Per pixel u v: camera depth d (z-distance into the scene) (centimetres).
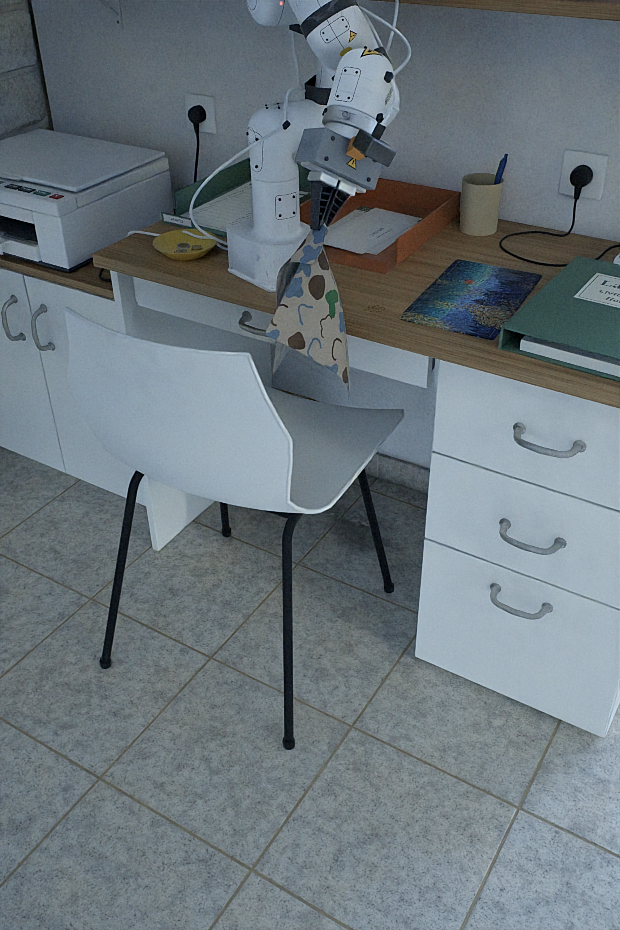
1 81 215.7
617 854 147.6
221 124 204.2
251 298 150.6
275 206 147.1
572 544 144.8
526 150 170.1
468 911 140.2
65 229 185.1
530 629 159.5
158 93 209.1
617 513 137.2
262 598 197.5
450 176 181.0
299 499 151.2
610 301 138.5
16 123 222.8
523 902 141.1
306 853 148.3
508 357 132.0
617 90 156.2
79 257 191.0
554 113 163.9
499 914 139.6
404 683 177.5
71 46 215.8
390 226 173.7
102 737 167.7
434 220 169.2
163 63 204.1
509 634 162.9
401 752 164.3
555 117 164.1
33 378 214.0
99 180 189.9
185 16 194.7
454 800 156.1
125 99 215.2
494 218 169.9
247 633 189.0
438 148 179.3
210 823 153.0
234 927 138.4
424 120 177.8
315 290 125.8
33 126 228.7
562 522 143.7
